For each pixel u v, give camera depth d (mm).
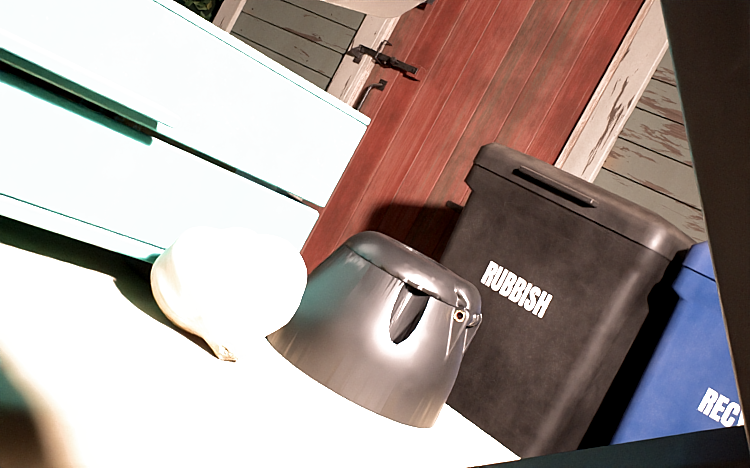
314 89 337
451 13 3018
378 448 300
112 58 282
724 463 56
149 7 283
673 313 1711
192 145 313
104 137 291
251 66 316
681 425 1651
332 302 346
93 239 303
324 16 3374
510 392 1877
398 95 3059
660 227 1742
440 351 349
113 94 273
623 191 2496
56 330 250
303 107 337
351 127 356
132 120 295
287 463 252
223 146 321
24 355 222
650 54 2525
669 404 1672
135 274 354
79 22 271
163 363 270
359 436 302
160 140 307
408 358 341
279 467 249
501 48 2860
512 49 2834
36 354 227
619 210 1790
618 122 2527
